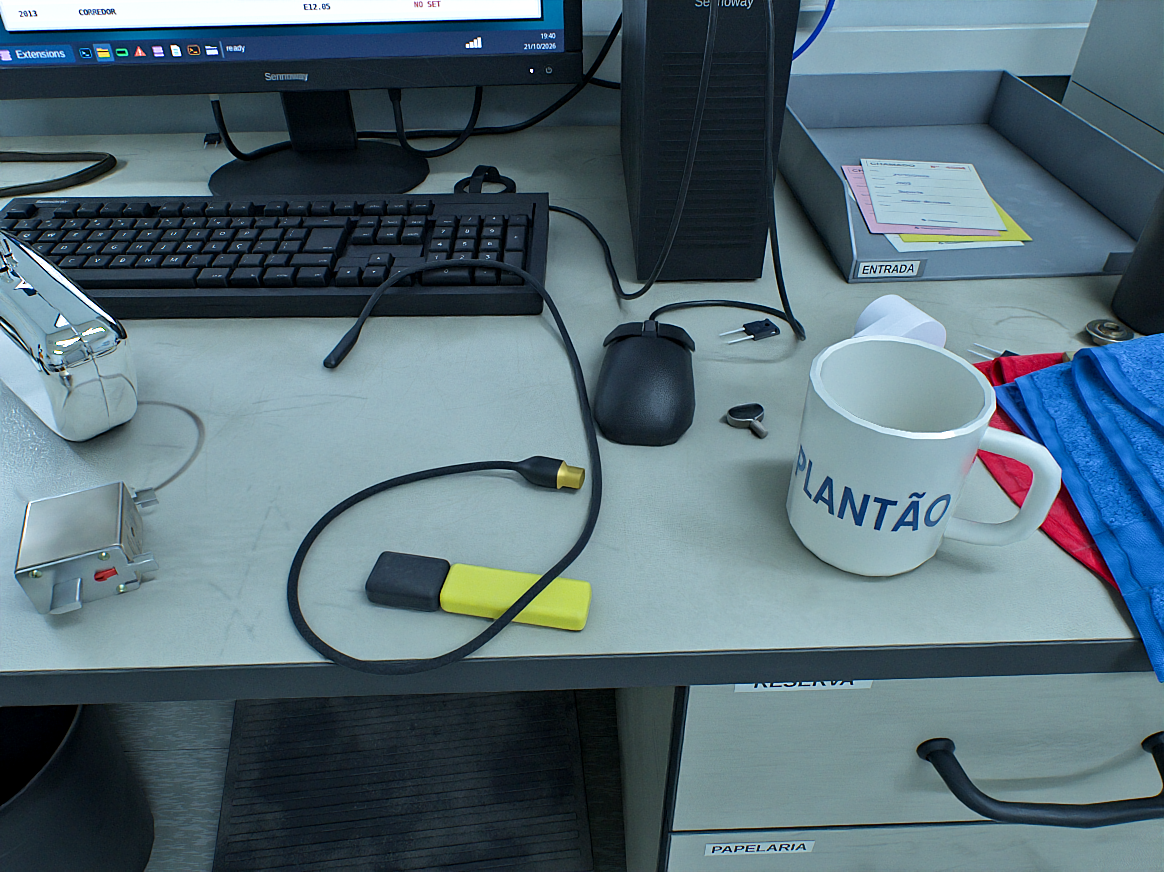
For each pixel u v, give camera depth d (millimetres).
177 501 445
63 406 429
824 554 398
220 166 824
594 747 1128
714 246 608
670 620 380
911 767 472
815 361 381
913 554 385
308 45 692
